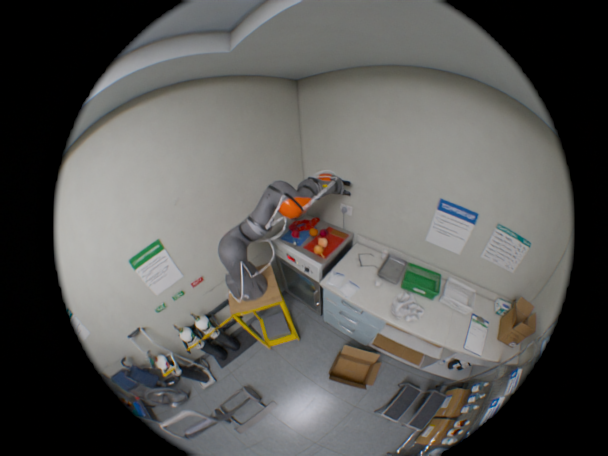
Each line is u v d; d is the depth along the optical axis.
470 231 0.770
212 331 1.002
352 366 1.231
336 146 1.203
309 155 1.422
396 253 1.284
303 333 1.606
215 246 1.093
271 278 1.116
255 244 1.412
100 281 0.306
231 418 0.591
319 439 0.509
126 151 0.377
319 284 1.294
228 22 0.191
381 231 1.317
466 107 0.450
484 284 0.768
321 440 0.496
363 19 0.196
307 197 0.818
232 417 0.631
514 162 0.353
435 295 0.898
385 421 0.595
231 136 0.898
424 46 0.254
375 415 0.693
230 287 0.922
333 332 1.598
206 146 0.795
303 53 0.537
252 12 0.170
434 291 0.952
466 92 0.389
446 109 0.553
